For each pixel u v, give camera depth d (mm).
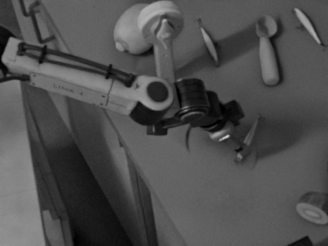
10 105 1567
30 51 1066
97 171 2111
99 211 2294
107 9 1500
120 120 1381
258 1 1491
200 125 1160
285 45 1440
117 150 1639
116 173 1801
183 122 1194
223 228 1274
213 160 1334
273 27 1442
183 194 1307
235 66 1423
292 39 1445
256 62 1425
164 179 1322
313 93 1387
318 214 1239
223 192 1305
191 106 1086
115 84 1066
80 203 2309
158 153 1346
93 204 2306
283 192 1299
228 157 1335
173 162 1336
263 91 1395
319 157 1326
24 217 1448
